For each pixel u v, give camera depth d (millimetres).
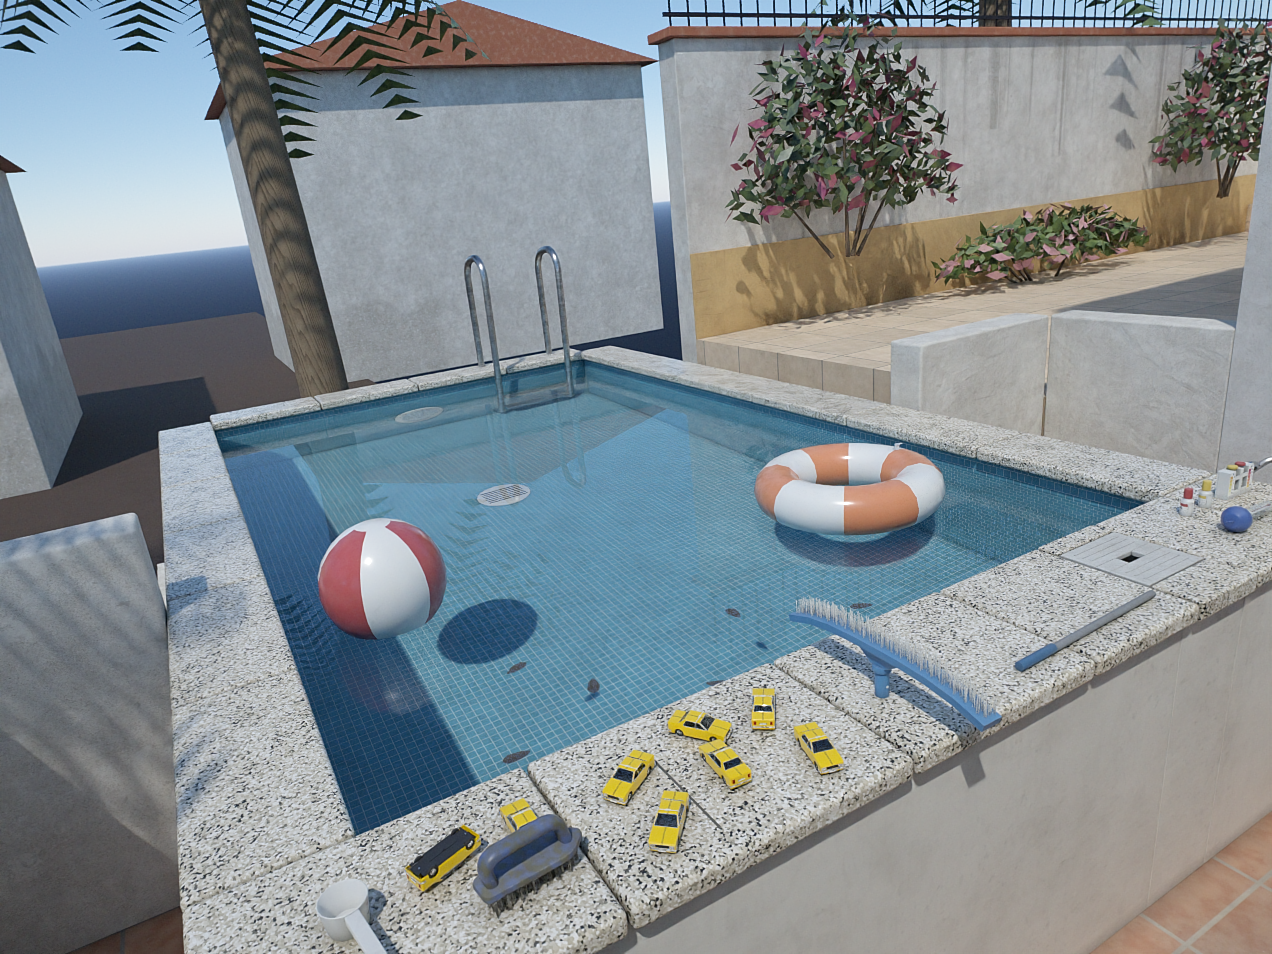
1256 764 2040
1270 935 1830
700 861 1142
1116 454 2504
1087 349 3328
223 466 3399
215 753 1496
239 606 2085
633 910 1084
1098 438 3378
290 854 1234
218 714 1618
